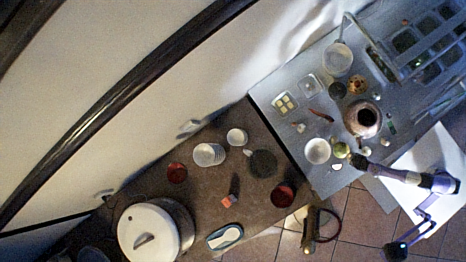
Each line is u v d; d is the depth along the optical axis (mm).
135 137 1227
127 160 1425
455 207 1244
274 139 1587
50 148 849
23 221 1228
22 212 1128
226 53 1032
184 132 1584
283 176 1570
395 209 2125
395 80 1339
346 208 2228
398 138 1363
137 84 815
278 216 1572
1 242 1217
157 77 859
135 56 731
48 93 627
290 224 2340
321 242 2246
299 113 1496
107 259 1564
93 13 512
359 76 1400
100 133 990
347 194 2230
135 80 799
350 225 2215
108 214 1861
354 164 1214
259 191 1602
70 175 1137
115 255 1627
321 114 1456
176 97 1121
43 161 861
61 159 909
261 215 1596
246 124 1628
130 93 833
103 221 1873
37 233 1486
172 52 780
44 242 1770
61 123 774
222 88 1328
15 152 729
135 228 1464
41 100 630
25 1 331
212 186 1671
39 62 524
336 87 1316
